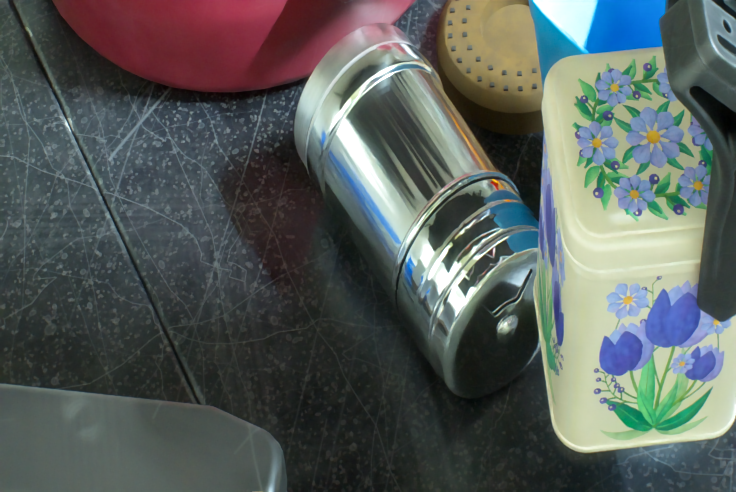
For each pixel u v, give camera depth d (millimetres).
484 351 731
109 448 597
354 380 761
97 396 608
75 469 593
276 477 588
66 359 778
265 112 842
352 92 763
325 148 767
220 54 825
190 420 600
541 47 735
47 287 798
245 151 830
